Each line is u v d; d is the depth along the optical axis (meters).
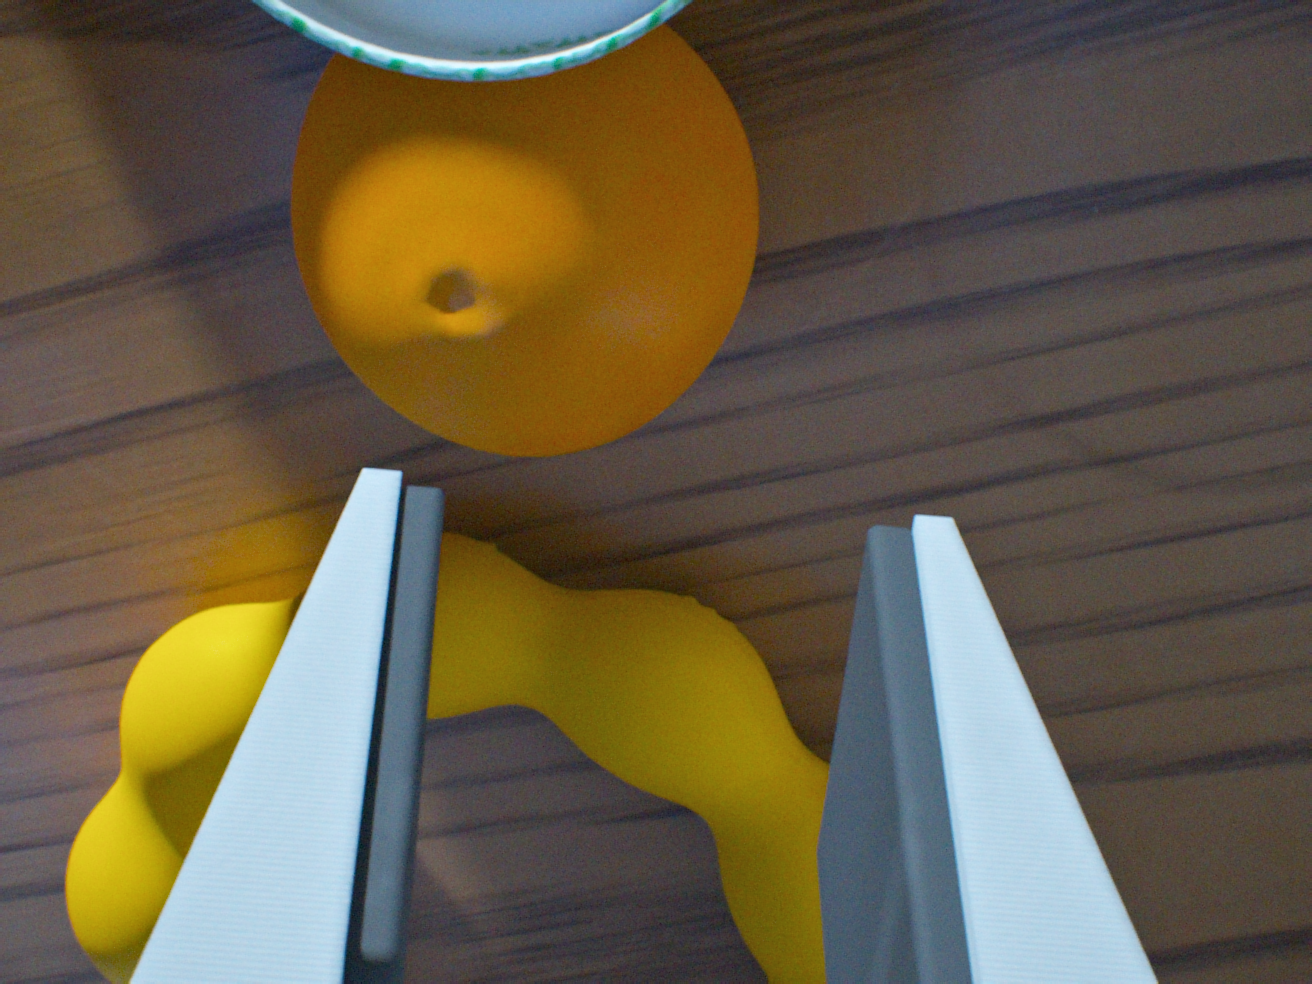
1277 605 0.375
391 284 0.325
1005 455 0.375
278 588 0.406
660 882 0.411
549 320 0.323
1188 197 0.356
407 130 0.323
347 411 0.393
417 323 0.326
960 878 0.123
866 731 0.139
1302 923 0.392
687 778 0.377
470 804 0.413
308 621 0.132
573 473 0.389
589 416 0.333
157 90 0.380
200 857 0.118
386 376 0.333
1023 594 0.382
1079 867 0.123
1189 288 0.361
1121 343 0.365
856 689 0.144
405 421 0.391
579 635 0.377
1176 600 0.377
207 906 0.116
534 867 0.415
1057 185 0.359
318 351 0.390
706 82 0.336
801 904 0.379
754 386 0.378
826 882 0.149
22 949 0.440
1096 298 0.364
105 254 0.391
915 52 0.356
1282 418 0.365
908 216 0.365
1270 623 0.376
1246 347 0.362
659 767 0.376
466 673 0.378
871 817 0.135
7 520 0.411
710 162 0.330
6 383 0.402
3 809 0.431
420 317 0.325
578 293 0.322
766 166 0.366
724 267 0.333
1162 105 0.352
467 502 0.394
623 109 0.324
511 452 0.341
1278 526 0.370
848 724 0.145
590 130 0.322
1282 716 0.381
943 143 0.360
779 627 0.391
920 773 0.129
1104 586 0.379
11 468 0.408
